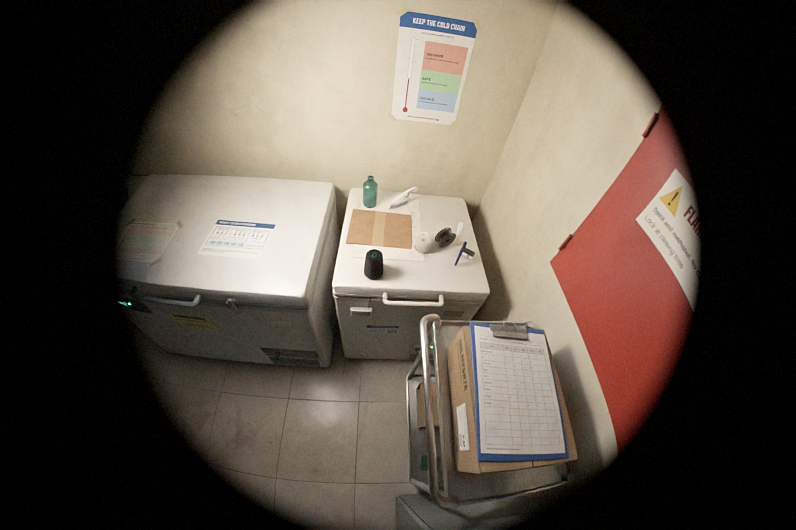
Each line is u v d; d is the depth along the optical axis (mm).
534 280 967
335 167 1335
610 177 635
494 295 1289
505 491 589
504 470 484
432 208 1287
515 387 597
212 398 1281
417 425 1244
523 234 1064
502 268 1226
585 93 716
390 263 1025
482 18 856
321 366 1459
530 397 584
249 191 1160
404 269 1015
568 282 514
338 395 1416
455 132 1211
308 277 914
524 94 1074
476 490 588
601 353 411
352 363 1545
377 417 1370
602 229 433
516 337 678
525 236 1048
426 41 918
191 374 1334
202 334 1115
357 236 1085
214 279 845
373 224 1145
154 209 1008
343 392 1431
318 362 1385
